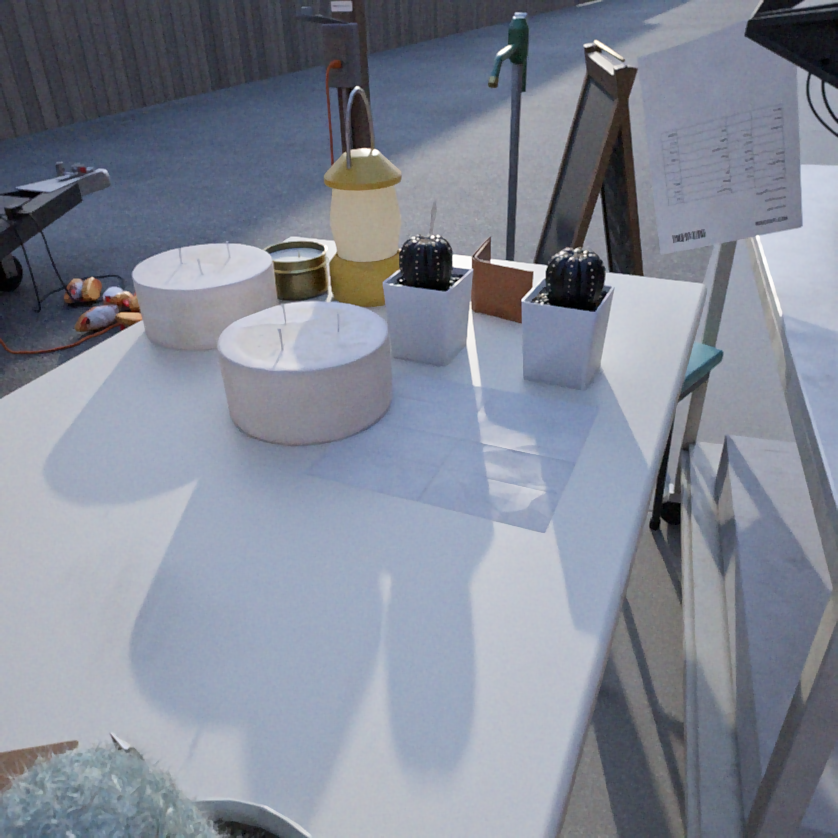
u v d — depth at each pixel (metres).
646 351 0.753
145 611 0.466
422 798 0.356
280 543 0.517
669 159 0.804
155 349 0.791
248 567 0.497
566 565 0.490
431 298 0.701
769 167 0.780
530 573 0.485
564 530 0.520
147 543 0.521
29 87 5.819
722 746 0.948
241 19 7.932
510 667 0.420
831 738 0.496
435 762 0.372
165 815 0.181
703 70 0.753
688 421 1.516
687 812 0.898
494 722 0.390
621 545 0.505
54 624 0.459
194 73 7.443
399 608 0.462
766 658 0.940
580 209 1.692
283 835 0.263
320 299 0.897
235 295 0.769
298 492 0.567
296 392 0.594
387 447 0.616
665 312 0.834
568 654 0.427
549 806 0.351
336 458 0.604
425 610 0.459
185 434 0.643
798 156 0.768
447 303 0.699
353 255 0.850
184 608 0.467
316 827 0.345
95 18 6.254
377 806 0.353
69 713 0.403
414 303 0.712
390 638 0.441
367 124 2.765
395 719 0.394
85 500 0.566
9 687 0.419
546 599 0.464
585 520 0.529
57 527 0.539
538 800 0.353
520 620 0.450
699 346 1.385
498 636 0.440
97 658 0.435
